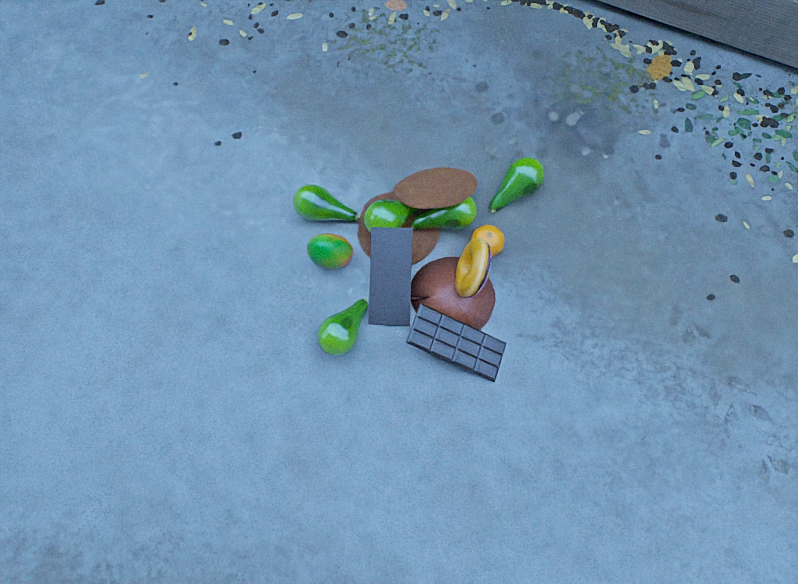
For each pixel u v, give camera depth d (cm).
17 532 108.0
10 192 130.7
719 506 105.1
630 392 112.0
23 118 136.8
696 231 121.9
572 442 109.5
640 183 125.8
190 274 122.9
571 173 127.2
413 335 109.5
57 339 119.5
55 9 146.7
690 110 131.1
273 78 137.8
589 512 105.6
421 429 111.2
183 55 140.9
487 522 105.7
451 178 123.6
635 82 133.9
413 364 115.2
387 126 132.5
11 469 111.6
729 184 125.0
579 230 122.9
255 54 140.2
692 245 121.0
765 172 125.6
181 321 119.7
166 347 118.1
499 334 116.5
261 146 132.1
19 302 122.3
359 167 129.5
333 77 137.3
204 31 142.9
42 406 115.2
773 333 114.6
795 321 115.2
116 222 127.4
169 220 127.1
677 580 101.6
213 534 106.7
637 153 128.1
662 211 123.6
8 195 130.4
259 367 116.1
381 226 117.8
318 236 115.5
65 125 135.7
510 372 114.0
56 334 119.8
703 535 103.7
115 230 126.8
